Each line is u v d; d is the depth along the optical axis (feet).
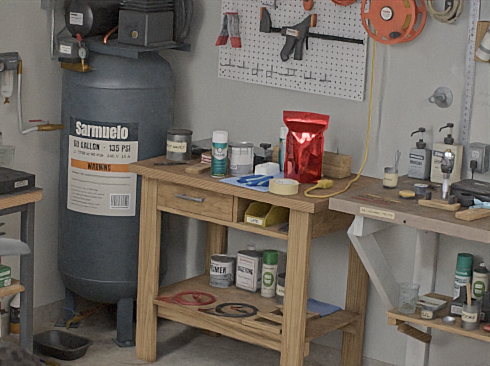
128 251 20.887
